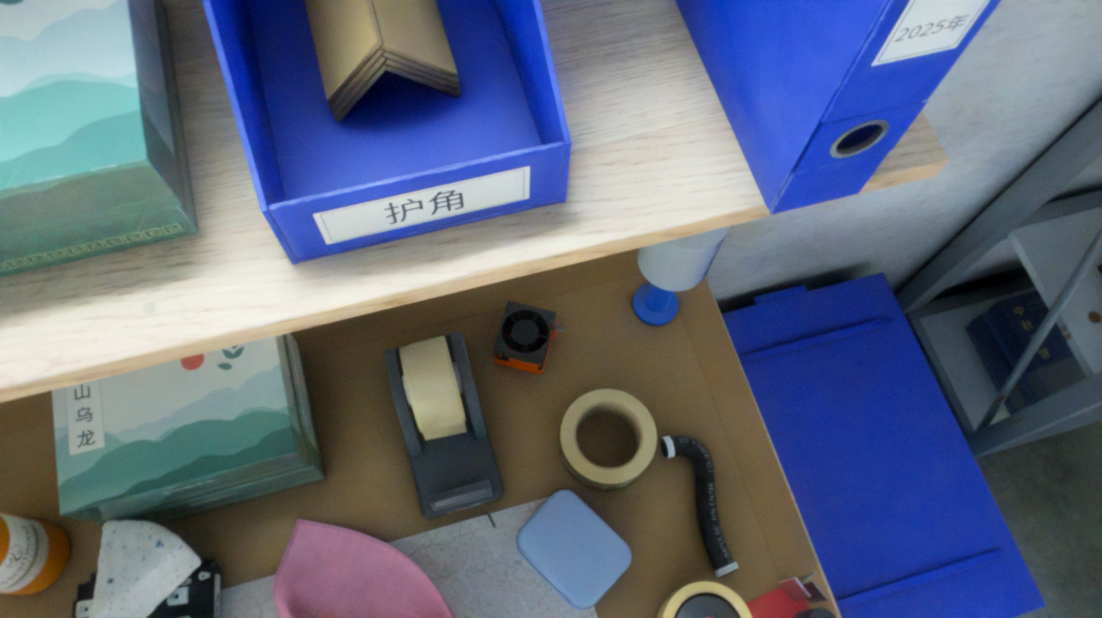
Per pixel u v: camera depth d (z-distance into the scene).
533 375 0.990
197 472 0.785
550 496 0.931
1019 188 1.271
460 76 0.463
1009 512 1.757
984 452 1.535
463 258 0.423
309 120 0.448
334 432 0.953
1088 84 1.056
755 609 0.894
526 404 0.976
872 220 1.282
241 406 0.812
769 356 1.367
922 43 0.326
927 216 1.337
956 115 1.030
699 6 0.462
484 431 0.922
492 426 0.964
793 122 0.389
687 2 0.478
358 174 0.436
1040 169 1.220
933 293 1.602
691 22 0.479
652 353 1.008
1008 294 1.805
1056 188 1.242
